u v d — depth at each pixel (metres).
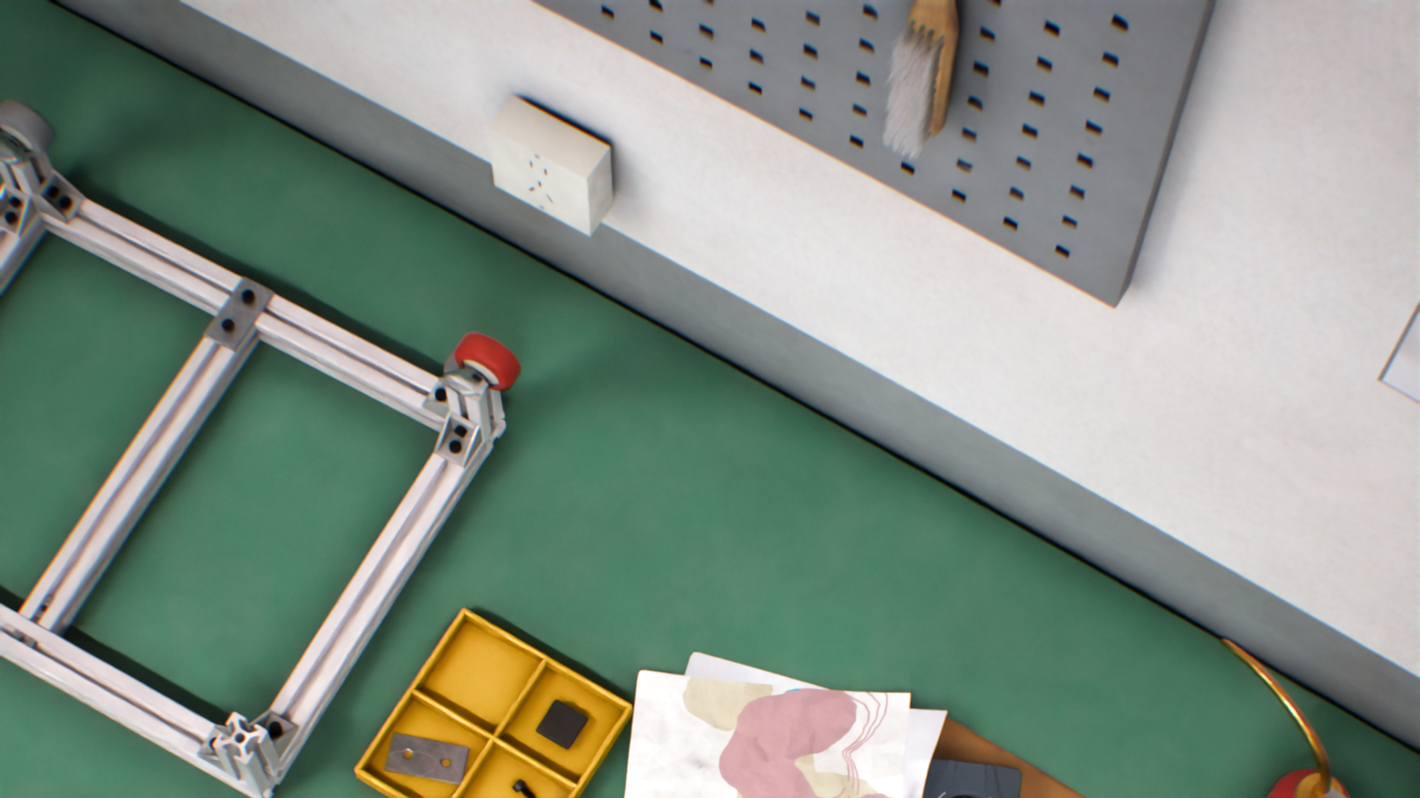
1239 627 2.148
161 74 2.317
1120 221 1.692
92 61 2.321
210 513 2.196
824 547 2.191
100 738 2.139
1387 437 1.777
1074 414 1.996
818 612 2.175
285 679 2.155
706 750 2.135
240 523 2.193
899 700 2.144
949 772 2.109
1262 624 2.121
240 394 2.227
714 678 2.157
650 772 2.128
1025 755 2.142
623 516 2.198
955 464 2.181
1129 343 1.862
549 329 2.246
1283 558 2.007
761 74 1.777
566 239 2.215
